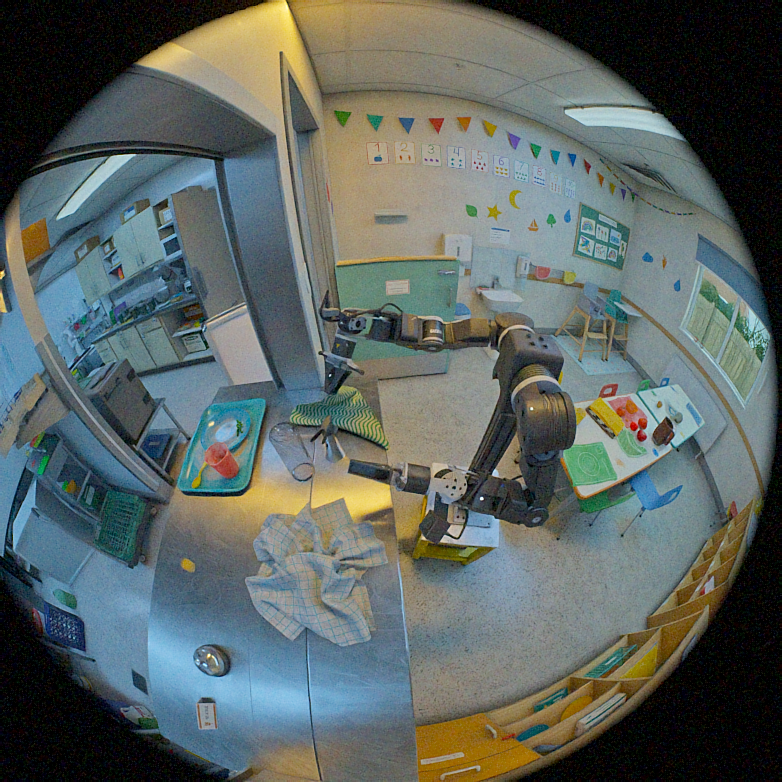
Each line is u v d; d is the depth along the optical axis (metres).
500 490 0.426
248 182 0.394
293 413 0.744
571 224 1.714
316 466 0.632
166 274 2.070
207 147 0.253
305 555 0.420
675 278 1.080
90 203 0.838
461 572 1.091
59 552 0.589
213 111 0.131
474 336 0.571
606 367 2.217
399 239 2.023
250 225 0.474
